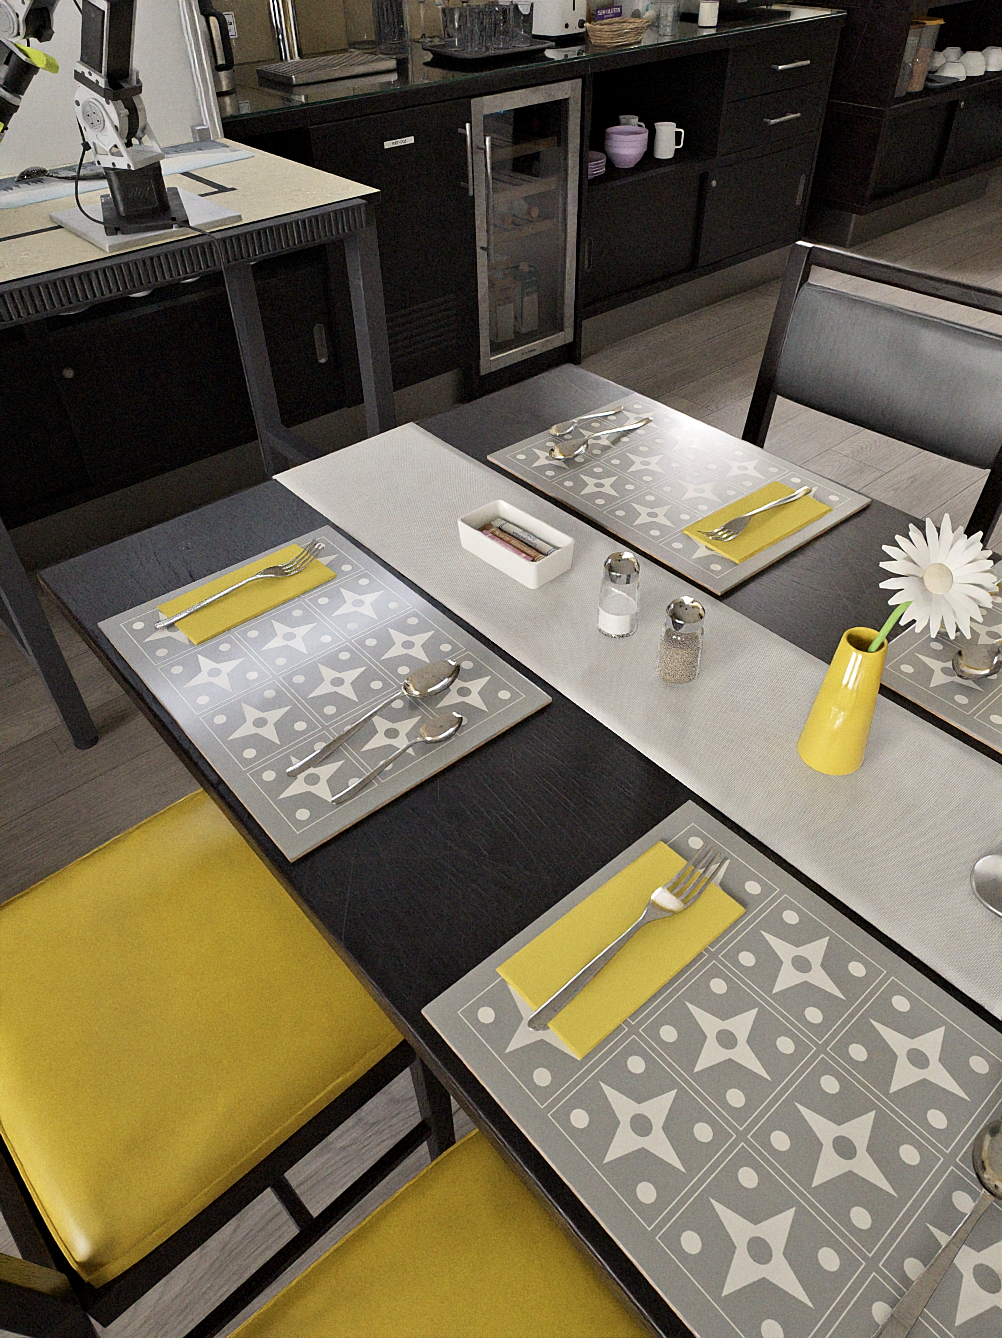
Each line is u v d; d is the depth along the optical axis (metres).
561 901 0.665
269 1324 0.728
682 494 1.081
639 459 1.144
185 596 0.941
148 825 1.097
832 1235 0.503
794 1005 0.603
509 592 0.949
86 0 1.290
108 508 2.338
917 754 0.772
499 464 1.145
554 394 1.295
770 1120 0.549
